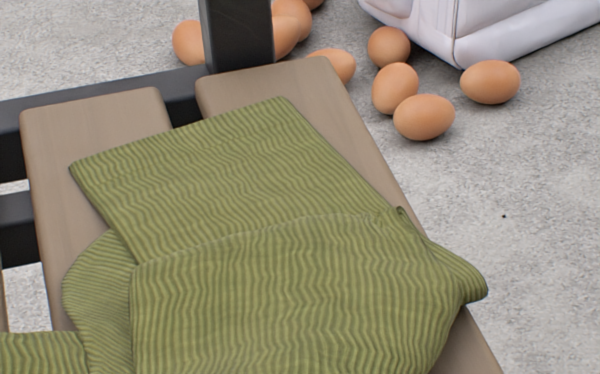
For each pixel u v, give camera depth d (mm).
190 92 518
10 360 347
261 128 467
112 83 528
